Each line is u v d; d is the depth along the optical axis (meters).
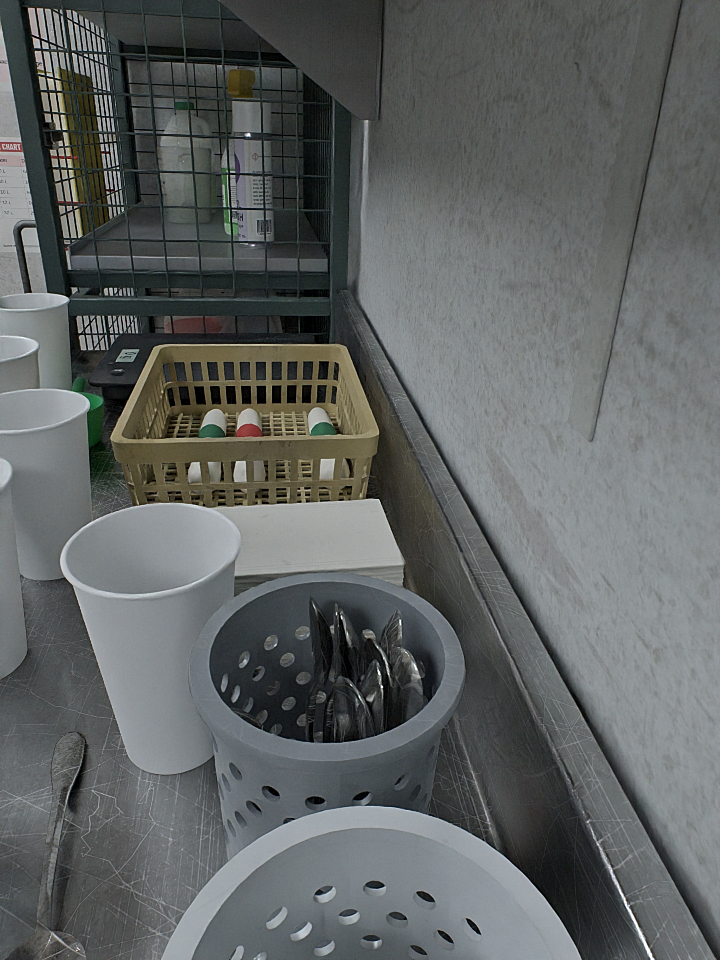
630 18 0.288
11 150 1.727
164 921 0.318
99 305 1.101
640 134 0.278
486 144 0.477
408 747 0.242
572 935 0.274
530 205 0.402
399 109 0.772
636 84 0.280
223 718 0.248
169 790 0.381
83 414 0.511
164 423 0.812
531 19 0.393
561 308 0.364
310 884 0.217
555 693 0.320
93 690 0.446
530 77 0.397
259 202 1.183
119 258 1.101
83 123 1.399
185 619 0.335
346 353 0.834
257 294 1.433
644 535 0.290
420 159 0.677
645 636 0.291
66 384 0.857
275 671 0.338
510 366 0.443
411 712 0.275
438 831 0.211
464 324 0.544
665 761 0.279
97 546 0.376
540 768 0.302
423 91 0.656
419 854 0.213
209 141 1.607
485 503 0.504
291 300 1.140
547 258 0.380
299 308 1.147
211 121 1.759
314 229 1.629
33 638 0.488
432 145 0.628
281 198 1.830
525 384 0.418
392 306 0.850
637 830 0.258
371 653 0.296
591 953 0.257
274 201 1.866
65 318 0.827
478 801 0.382
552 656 0.390
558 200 0.364
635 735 0.302
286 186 1.853
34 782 0.382
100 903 0.324
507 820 0.348
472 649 0.401
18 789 0.378
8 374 0.627
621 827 0.259
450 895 0.214
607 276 0.309
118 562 0.390
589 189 0.329
